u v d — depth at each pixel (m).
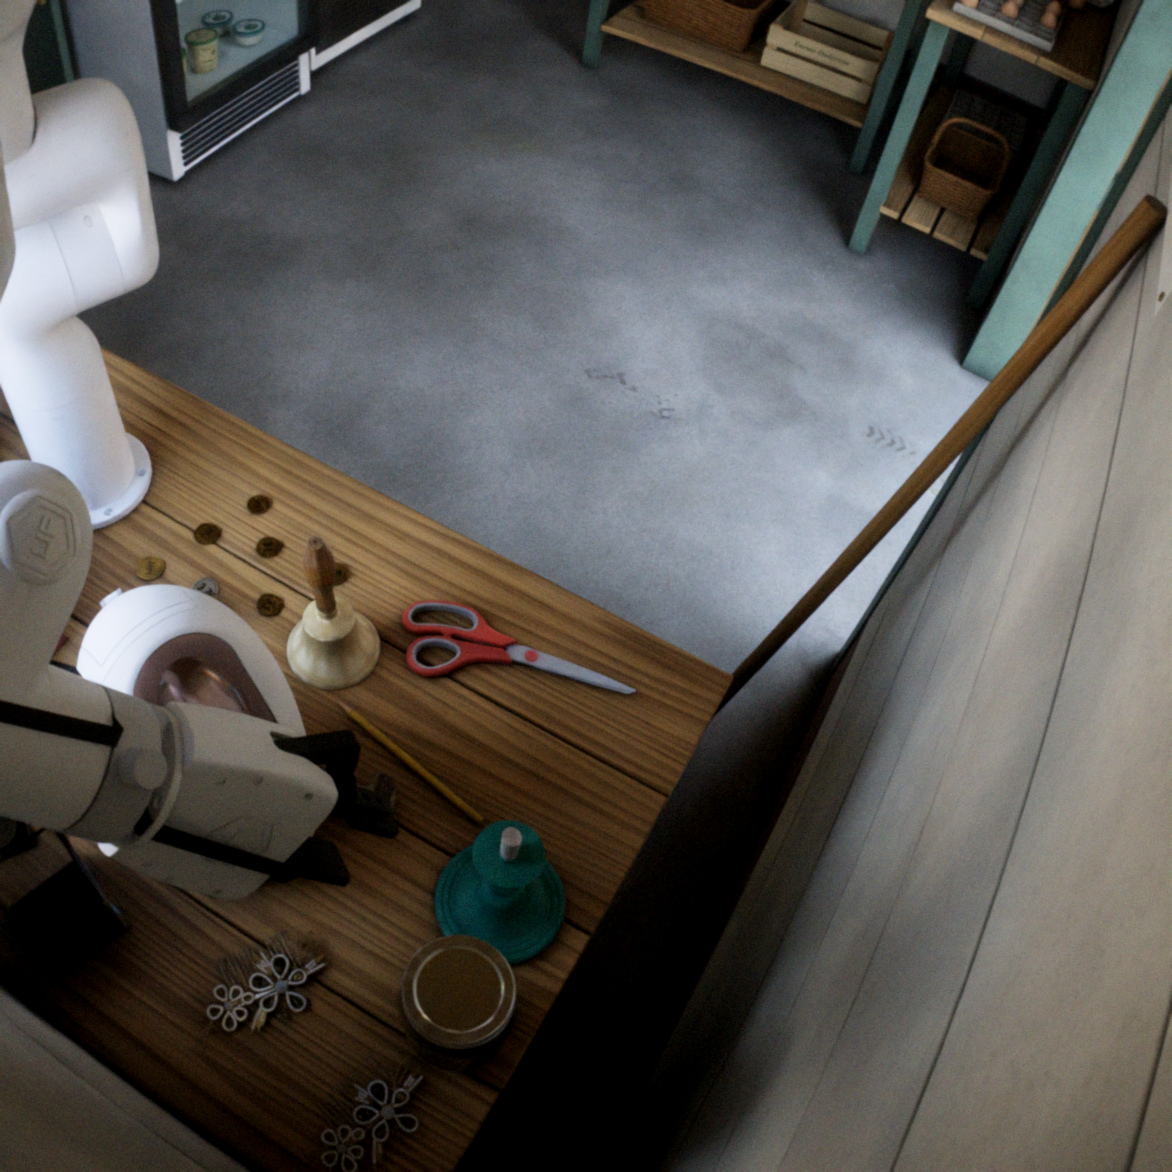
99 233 0.736
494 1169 1.434
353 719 0.860
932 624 1.068
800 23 3.144
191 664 0.622
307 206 2.637
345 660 0.870
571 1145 1.469
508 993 0.627
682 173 2.913
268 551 0.945
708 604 2.065
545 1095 1.509
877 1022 0.517
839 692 1.680
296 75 2.840
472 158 2.837
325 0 2.827
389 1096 0.698
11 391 0.800
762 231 2.795
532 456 2.226
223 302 2.394
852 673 1.628
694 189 2.872
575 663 0.922
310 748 0.539
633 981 1.630
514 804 0.841
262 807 0.512
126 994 0.710
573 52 3.278
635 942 1.668
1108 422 0.678
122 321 2.326
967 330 2.672
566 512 2.151
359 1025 0.724
